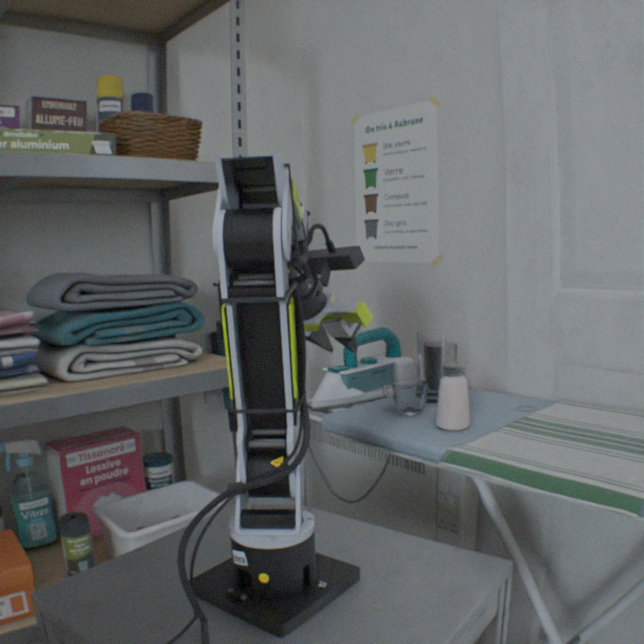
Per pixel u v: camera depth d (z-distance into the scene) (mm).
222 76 1614
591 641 1185
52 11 1226
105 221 1424
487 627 657
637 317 1069
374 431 981
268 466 617
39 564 1181
